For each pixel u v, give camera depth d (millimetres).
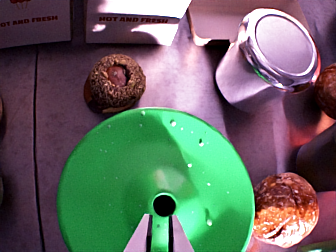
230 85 298
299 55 265
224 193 242
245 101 299
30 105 289
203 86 341
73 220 205
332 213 335
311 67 264
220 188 243
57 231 261
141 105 317
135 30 303
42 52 308
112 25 290
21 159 272
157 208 278
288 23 275
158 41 327
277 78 250
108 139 230
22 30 271
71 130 292
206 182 242
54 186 273
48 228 260
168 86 331
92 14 270
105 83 282
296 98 369
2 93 284
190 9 367
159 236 217
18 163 270
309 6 434
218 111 336
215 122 331
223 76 304
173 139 245
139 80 292
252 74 259
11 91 287
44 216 262
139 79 292
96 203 216
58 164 280
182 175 238
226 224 235
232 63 279
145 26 299
